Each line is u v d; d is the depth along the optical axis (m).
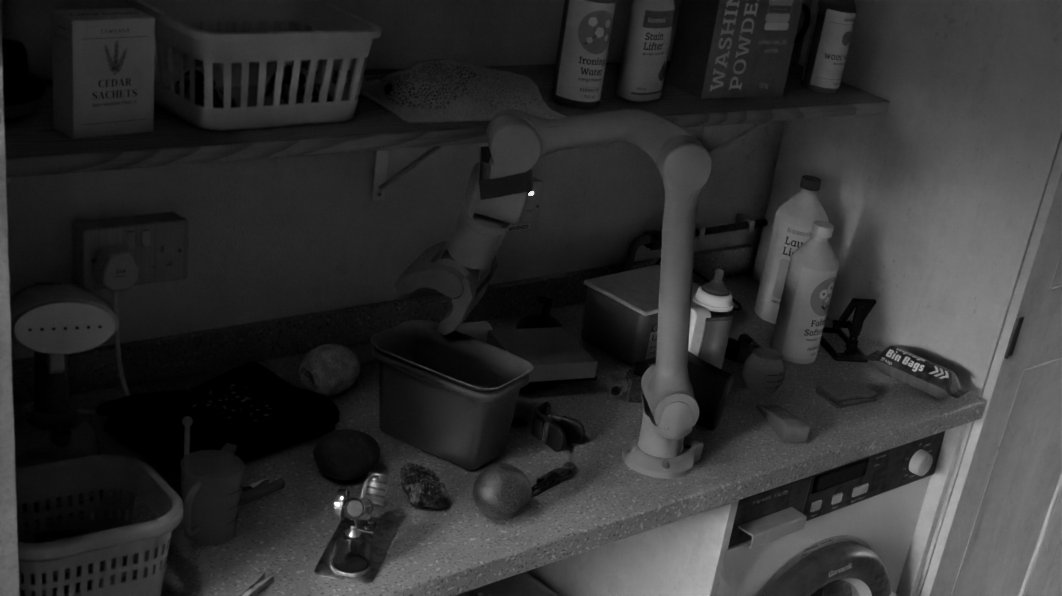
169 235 1.982
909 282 2.691
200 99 1.776
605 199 2.597
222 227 2.075
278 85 1.771
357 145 1.846
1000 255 2.545
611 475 2.105
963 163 2.556
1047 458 2.942
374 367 2.262
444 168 2.309
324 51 1.792
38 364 1.708
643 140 1.921
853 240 2.759
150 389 2.065
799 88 2.551
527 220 2.449
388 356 2.004
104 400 2.013
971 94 2.516
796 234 2.659
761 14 2.348
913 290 2.689
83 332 1.635
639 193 2.652
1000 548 2.980
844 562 2.535
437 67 2.024
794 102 2.452
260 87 1.754
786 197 2.849
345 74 1.833
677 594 2.358
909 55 2.585
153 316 2.062
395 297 2.358
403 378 2.019
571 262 2.609
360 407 2.139
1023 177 2.481
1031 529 3.049
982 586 3.003
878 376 2.619
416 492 1.910
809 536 2.503
